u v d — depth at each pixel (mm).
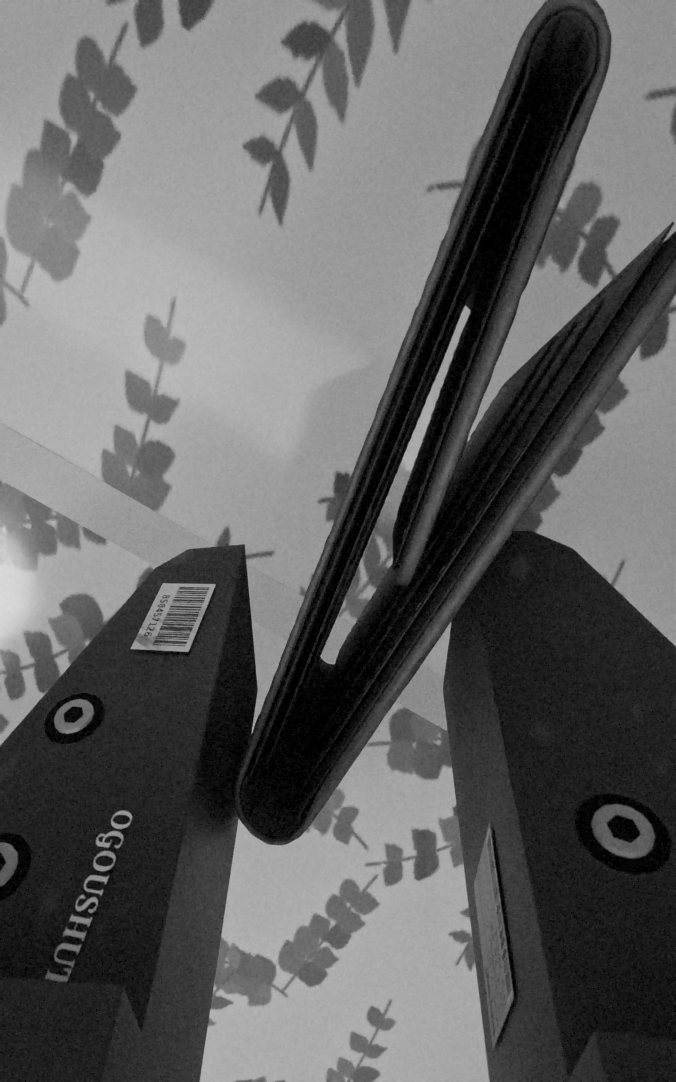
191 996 71
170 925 62
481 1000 76
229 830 93
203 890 76
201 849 75
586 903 55
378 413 75
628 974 51
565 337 95
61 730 79
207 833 78
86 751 77
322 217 196
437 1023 301
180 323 208
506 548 91
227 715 89
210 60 184
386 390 74
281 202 195
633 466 213
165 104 189
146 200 197
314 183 193
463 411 73
